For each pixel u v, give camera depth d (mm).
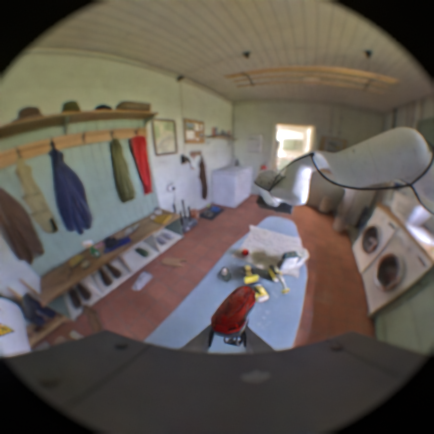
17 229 452
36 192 534
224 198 2914
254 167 3398
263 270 510
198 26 421
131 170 1413
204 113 2103
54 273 768
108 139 1033
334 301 955
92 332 696
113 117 933
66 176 748
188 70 1192
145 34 416
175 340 277
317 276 1280
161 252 1765
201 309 374
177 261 1542
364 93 870
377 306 640
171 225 2018
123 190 1259
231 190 2726
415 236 475
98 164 1059
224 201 2953
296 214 2654
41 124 427
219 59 963
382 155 102
